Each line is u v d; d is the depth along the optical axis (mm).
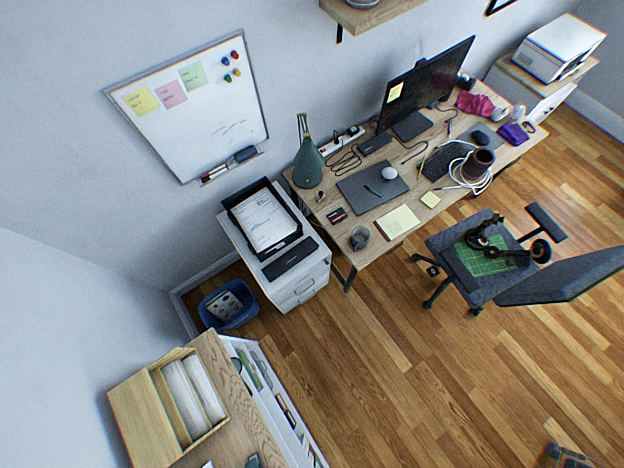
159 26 746
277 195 1423
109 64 746
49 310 881
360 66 1315
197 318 1965
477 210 2258
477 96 1657
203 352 1016
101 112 823
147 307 1496
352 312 1967
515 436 1680
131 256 1395
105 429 807
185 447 819
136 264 1467
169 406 859
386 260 2108
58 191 928
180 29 780
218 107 1025
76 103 769
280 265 1315
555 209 2252
